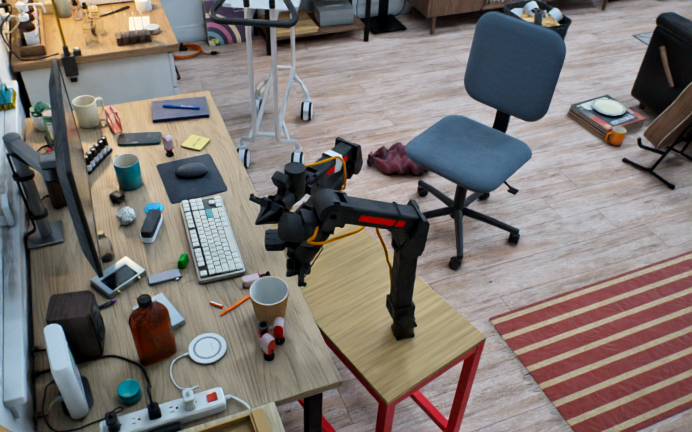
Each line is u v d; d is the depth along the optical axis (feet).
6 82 7.264
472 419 7.655
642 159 11.945
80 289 5.766
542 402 7.869
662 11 17.348
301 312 5.655
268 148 11.779
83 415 4.741
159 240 6.288
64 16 8.805
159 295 5.655
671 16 11.994
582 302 9.131
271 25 8.663
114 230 6.374
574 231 10.321
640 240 10.213
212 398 4.833
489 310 8.975
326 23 14.924
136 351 5.273
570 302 9.123
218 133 7.750
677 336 8.719
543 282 9.428
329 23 14.948
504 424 7.620
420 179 11.228
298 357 5.286
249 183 7.028
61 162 4.478
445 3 15.077
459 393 6.513
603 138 12.388
